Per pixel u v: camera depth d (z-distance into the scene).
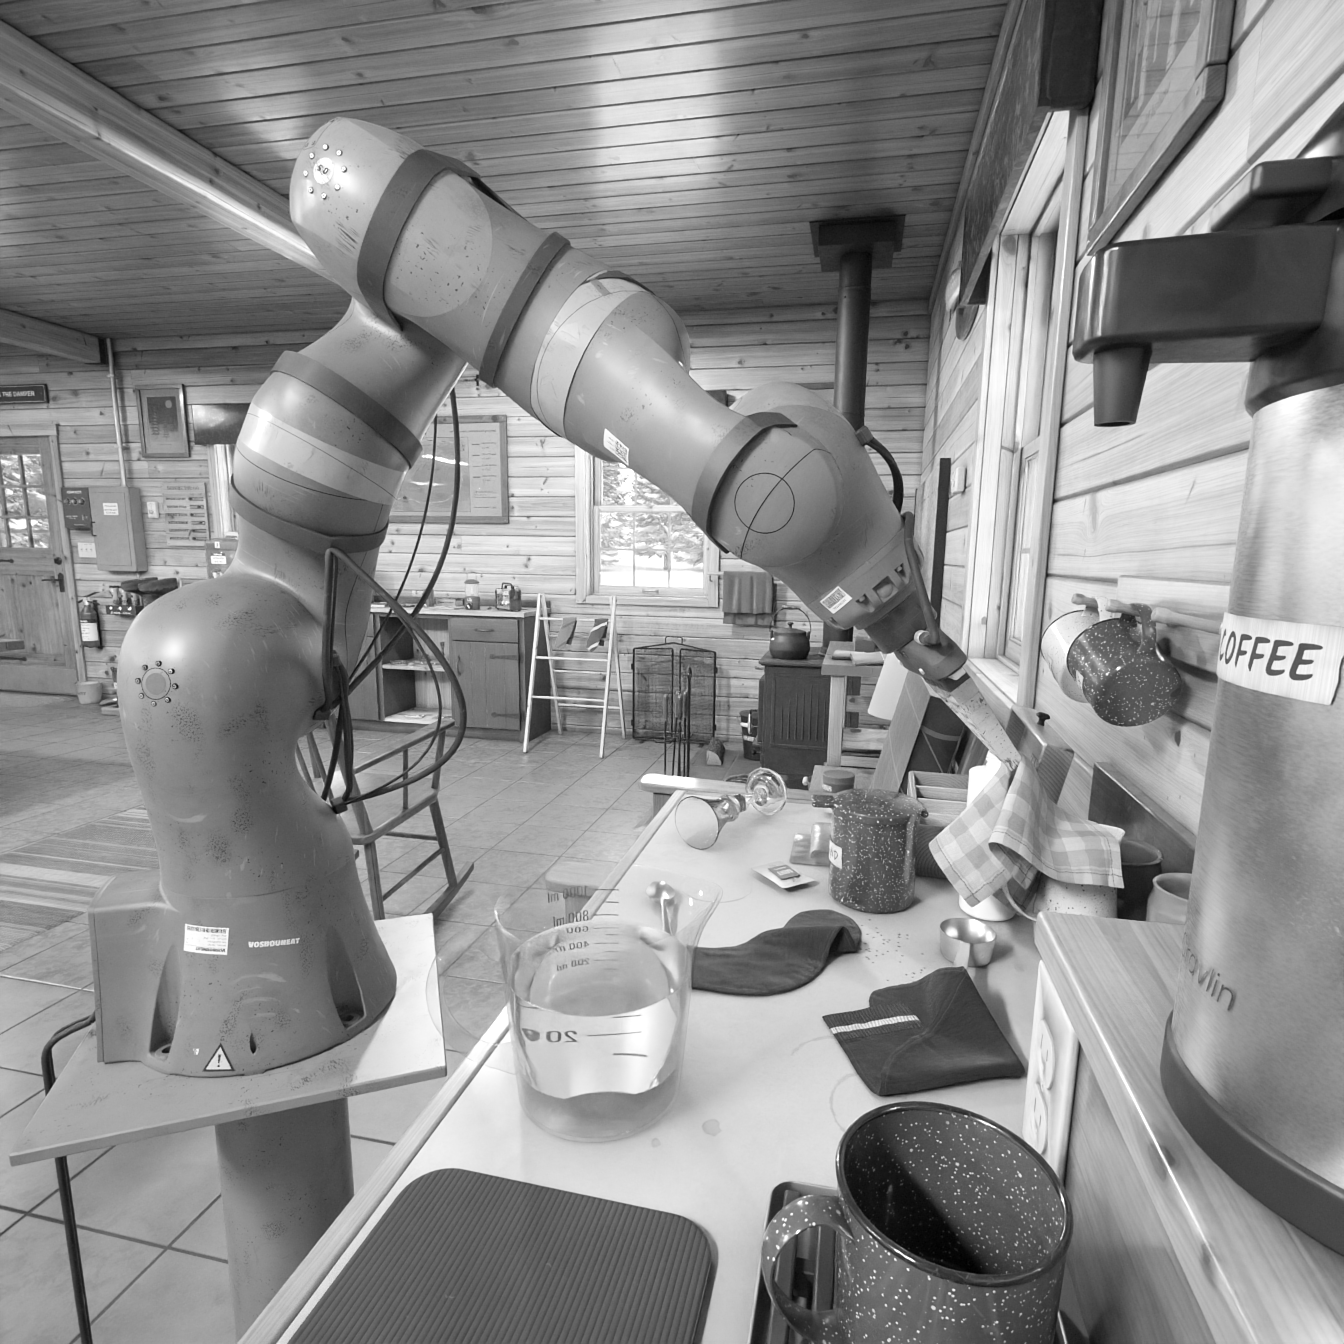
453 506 0.900
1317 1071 0.225
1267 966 0.237
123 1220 1.438
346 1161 0.848
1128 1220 0.306
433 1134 0.459
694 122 2.704
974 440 2.442
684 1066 0.524
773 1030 0.566
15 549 6.219
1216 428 0.749
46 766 4.356
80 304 4.879
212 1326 1.245
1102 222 1.087
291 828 0.720
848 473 0.571
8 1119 1.685
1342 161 0.210
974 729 0.650
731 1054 0.538
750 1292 0.364
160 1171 1.552
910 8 2.129
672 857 0.886
